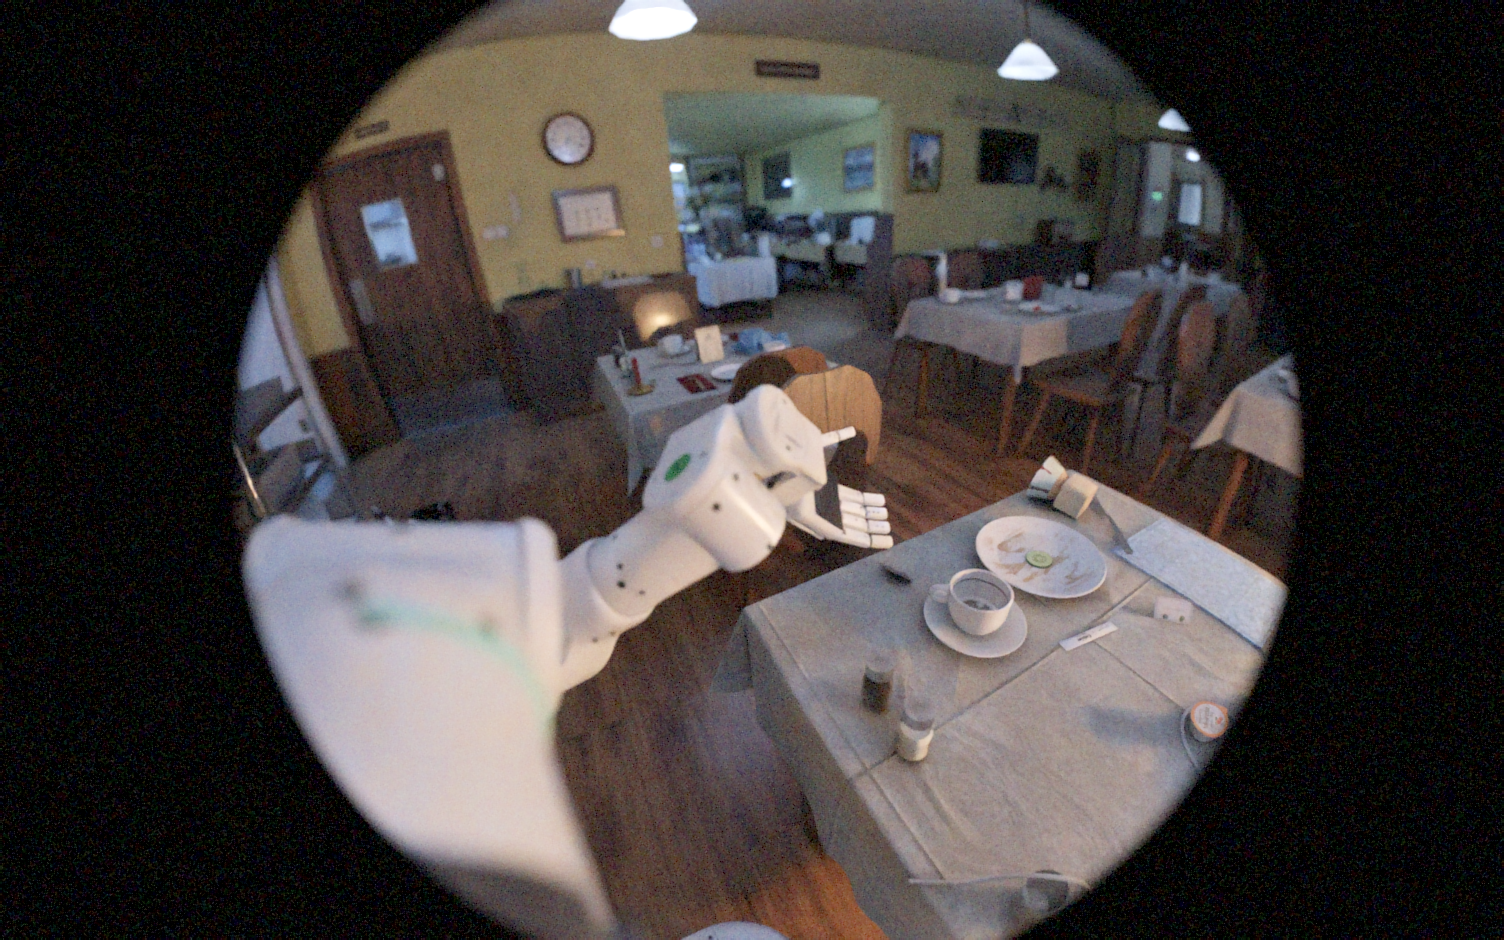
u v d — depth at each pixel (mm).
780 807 1108
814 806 607
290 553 161
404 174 2825
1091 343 2396
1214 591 646
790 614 710
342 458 3070
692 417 1576
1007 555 772
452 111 2737
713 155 9741
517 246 3294
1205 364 1773
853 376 1126
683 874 978
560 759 1243
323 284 2797
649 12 1445
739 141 8174
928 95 4143
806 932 856
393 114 2562
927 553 808
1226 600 626
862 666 620
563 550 2104
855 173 7176
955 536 842
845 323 5607
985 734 517
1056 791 447
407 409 3457
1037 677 575
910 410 3198
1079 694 544
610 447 3027
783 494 464
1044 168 5112
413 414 3492
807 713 567
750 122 6449
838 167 7531
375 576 117
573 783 1181
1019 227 5312
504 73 2773
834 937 841
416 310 3220
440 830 70
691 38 3165
